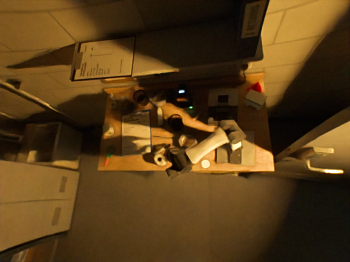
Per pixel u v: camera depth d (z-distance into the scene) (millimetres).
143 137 1405
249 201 1942
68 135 2342
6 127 2156
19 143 2200
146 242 2046
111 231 2159
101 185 2342
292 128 2052
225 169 1220
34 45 1142
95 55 1028
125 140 1431
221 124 821
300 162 1230
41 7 919
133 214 2158
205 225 1967
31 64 1309
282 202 1881
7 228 1670
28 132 2307
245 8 622
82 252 2166
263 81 1400
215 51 879
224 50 870
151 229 2071
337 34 1029
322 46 1091
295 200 1864
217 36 899
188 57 902
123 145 1422
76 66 1030
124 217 2171
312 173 1527
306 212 1823
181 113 1398
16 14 973
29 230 1820
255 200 1934
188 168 849
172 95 1416
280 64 1222
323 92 1531
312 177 1696
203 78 1381
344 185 1831
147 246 2032
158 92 1456
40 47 1153
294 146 1016
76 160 2457
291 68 1258
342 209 1789
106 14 922
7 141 2158
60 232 2287
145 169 1336
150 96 1446
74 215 2309
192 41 922
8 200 1660
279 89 1497
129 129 1450
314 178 1730
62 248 2229
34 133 2285
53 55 1211
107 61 998
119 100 1498
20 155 2234
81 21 966
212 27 920
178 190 2123
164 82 1443
